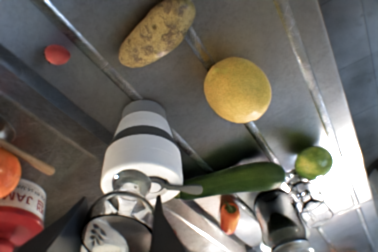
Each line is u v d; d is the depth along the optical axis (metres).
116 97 0.415
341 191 0.690
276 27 0.378
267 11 0.362
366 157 2.163
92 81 0.392
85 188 0.456
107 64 0.376
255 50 0.397
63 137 0.380
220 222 0.657
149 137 0.355
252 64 0.366
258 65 0.414
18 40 0.340
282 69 0.425
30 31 0.335
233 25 0.368
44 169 0.381
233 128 0.493
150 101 0.419
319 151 0.518
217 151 0.527
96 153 0.422
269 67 0.419
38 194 0.421
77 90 0.398
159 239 0.205
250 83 0.355
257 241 0.807
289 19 0.370
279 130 0.513
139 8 0.337
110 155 0.351
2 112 0.339
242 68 0.355
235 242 0.796
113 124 0.448
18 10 0.317
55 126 0.374
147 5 0.336
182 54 0.384
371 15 1.369
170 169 0.342
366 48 1.494
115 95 0.412
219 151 0.528
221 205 0.653
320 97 0.471
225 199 0.639
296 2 0.359
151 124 0.379
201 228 0.619
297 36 0.389
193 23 0.358
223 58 0.398
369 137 2.004
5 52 0.349
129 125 0.378
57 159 0.404
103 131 0.457
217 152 0.529
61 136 0.378
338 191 0.688
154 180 0.353
